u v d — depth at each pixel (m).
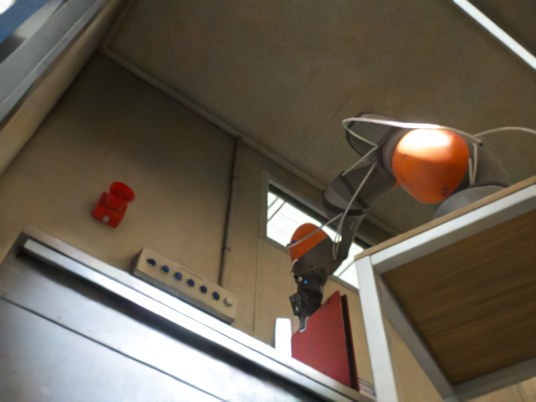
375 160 1.574
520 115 2.904
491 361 1.068
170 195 2.252
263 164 2.922
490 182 1.168
